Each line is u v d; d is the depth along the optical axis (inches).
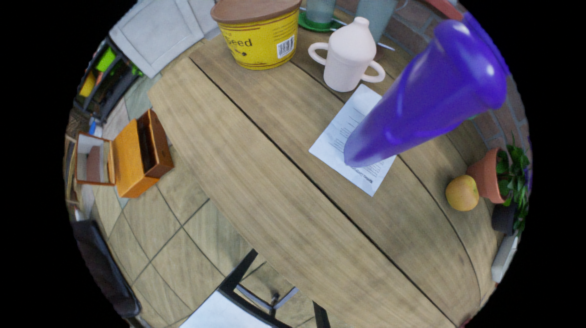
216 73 11.55
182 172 45.52
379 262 9.22
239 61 10.90
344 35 7.27
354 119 10.84
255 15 6.47
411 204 9.91
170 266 39.85
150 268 39.00
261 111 10.91
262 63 10.74
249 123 10.74
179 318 35.41
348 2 12.18
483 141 11.03
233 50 9.71
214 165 10.22
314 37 12.38
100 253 31.87
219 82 11.37
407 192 10.06
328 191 10.03
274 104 11.01
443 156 10.57
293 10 7.25
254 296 32.46
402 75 3.83
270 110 10.92
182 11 36.24
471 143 10.90
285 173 10.19
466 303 7.60
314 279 9.04
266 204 9.85
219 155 10.34
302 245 9.44
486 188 7.28
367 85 11.46
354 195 10.00
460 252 9.11
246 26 7.17
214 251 41.61
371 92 11.29
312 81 11.40
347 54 7.60
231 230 42.89
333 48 7.81
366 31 6.89
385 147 5.41
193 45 55.76
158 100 11.17
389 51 12.37
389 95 4.54
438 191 10.08
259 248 9.36
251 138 10.56
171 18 35.74
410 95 3.48
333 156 10.36
